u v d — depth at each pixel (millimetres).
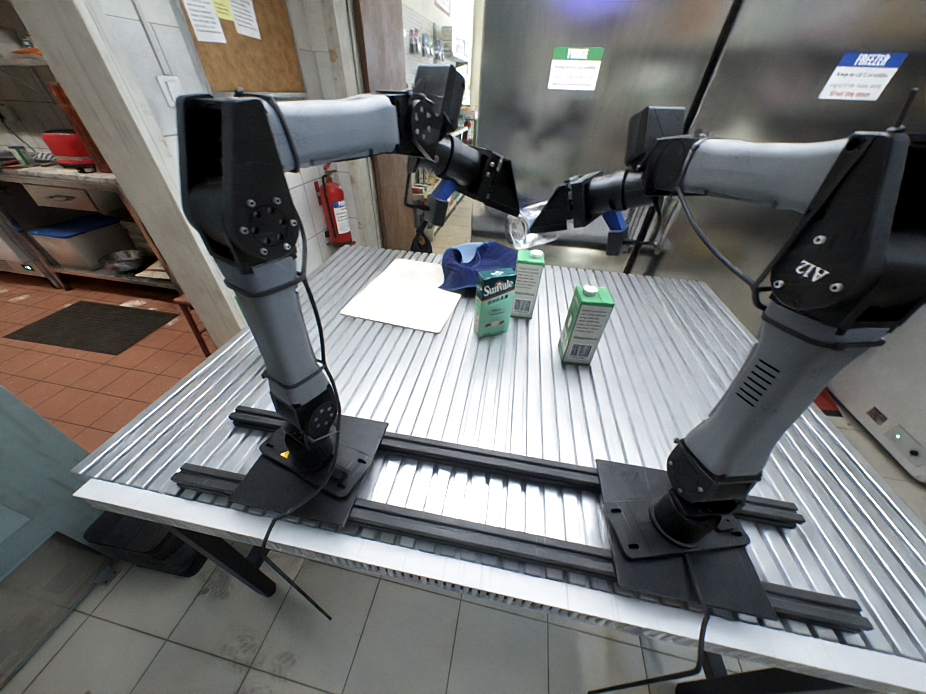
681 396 710
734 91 971
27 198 2349
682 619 409
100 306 2428
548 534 480
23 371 1884
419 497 518
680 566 420
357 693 926
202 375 717
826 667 378
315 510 462
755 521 500
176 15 1109
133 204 1246
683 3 884
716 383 746
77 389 1789
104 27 934
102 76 972
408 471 552
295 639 1012
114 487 519
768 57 915
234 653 983
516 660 989
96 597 1079
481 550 451
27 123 2424
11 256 2362
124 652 978
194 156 288
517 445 599
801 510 520
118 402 1726
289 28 1592
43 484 922
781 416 308
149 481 527
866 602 429
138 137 1071
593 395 721
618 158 1135
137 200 1231
